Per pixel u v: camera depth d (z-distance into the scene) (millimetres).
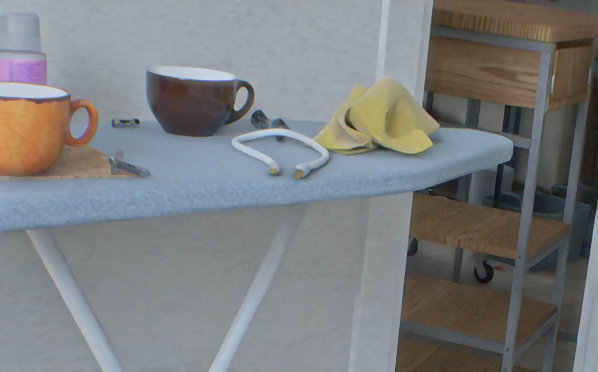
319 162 1349
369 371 2077
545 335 4026
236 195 1234
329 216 1926
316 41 1804
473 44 2858
